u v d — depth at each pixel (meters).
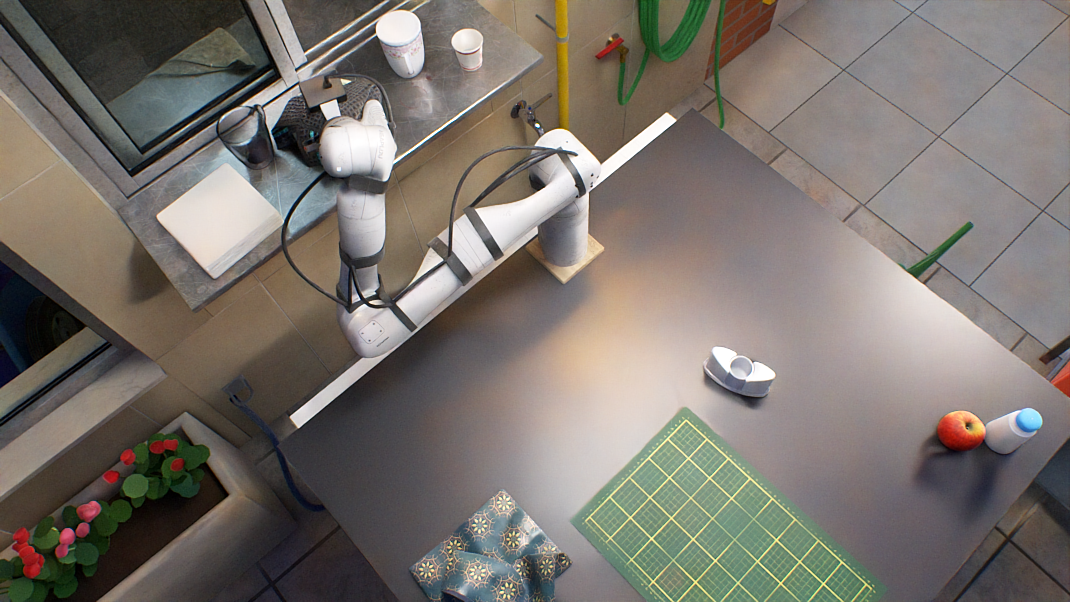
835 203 2.539
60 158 1.260
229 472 1.858
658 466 1.412
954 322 1.501
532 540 1.363
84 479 1.878
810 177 2.588
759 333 1.514
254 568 2.144
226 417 2.128
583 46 2.083
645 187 1.670
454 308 1.572
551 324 1.545
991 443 1.384
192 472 1.809
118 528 1.851
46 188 1.273
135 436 1.903
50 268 1.388
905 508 1.358
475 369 1.513
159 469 1.782
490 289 1.585
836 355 1.486
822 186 2.570
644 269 1.586
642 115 2.612
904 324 1.505
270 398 2.219
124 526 1.852
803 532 1.349
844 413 1.437
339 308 1.310
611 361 1.505
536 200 1.293
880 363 1.474
